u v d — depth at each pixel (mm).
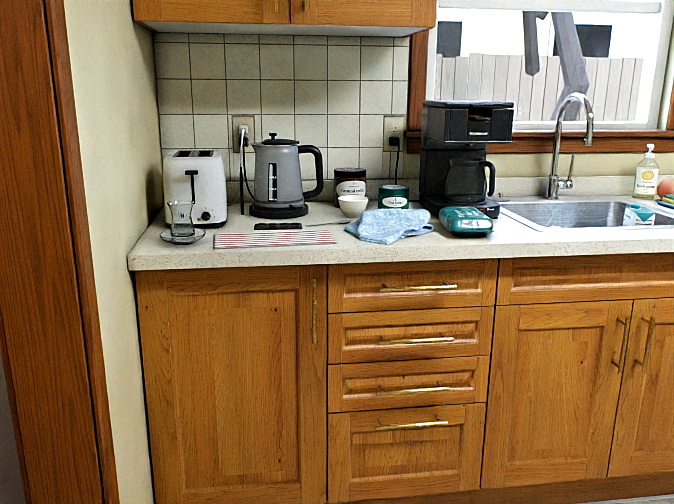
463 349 1576
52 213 927
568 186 2023
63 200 924
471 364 1592
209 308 1446
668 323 1655
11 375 995
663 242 1523
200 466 1561
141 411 1453
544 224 2007
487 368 1602
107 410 1079
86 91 1062
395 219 1563
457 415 1630
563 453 1724
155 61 1806
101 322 1113
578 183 2097
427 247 1435
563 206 2003
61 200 924
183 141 1882
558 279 1561
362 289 1493
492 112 1633
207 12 1502
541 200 2014
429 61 1972
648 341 1602
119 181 1297
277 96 1885
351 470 1636
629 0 2030
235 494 1598
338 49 1873
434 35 1951
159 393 1487
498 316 1564
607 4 2021
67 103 903
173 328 1454
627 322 1575
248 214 1772
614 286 1590
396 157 1994
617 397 1689
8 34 851
